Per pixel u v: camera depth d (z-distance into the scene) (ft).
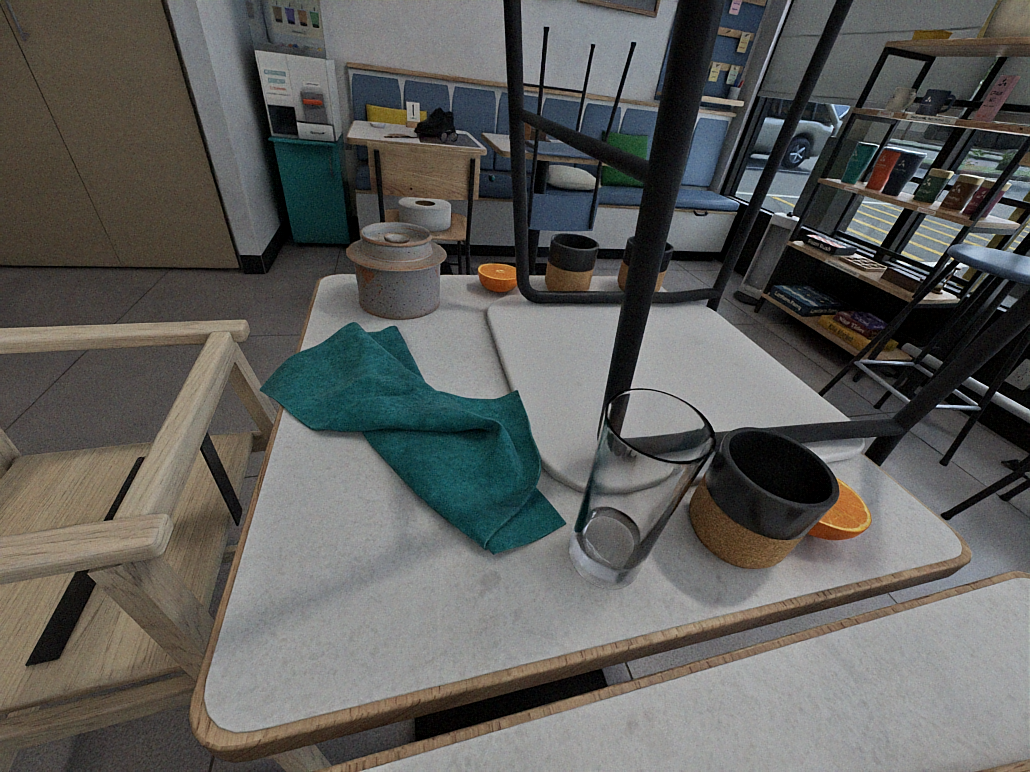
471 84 8.529
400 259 1.776
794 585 1.055
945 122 5.472
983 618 1.040
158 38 5.565
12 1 5.091
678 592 1.005
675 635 0.929
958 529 4.488
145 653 1.416
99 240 6.747
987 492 4.275
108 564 1.036
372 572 0.961
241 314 6.338
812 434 1.404
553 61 8.796
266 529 1.017
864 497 1.329
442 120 6.752
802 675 0.888
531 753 0.736
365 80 8.083
